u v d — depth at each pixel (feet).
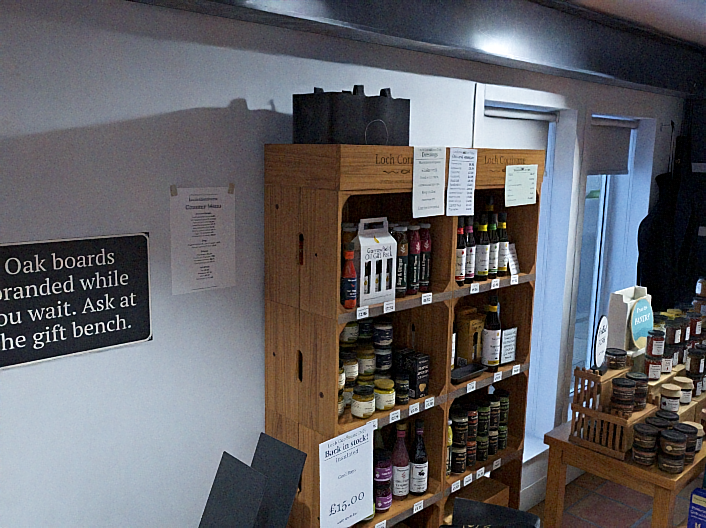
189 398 6.349
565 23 9.153
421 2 7.107
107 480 5.875
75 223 5.371
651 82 11.298
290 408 6.553
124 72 5.479
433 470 7.455
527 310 8.284
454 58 8.376
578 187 11.043
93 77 5.311
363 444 6.361
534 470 11.335
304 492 6.530
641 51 10.877
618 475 8.081
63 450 5.560
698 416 9.141
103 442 5.800
